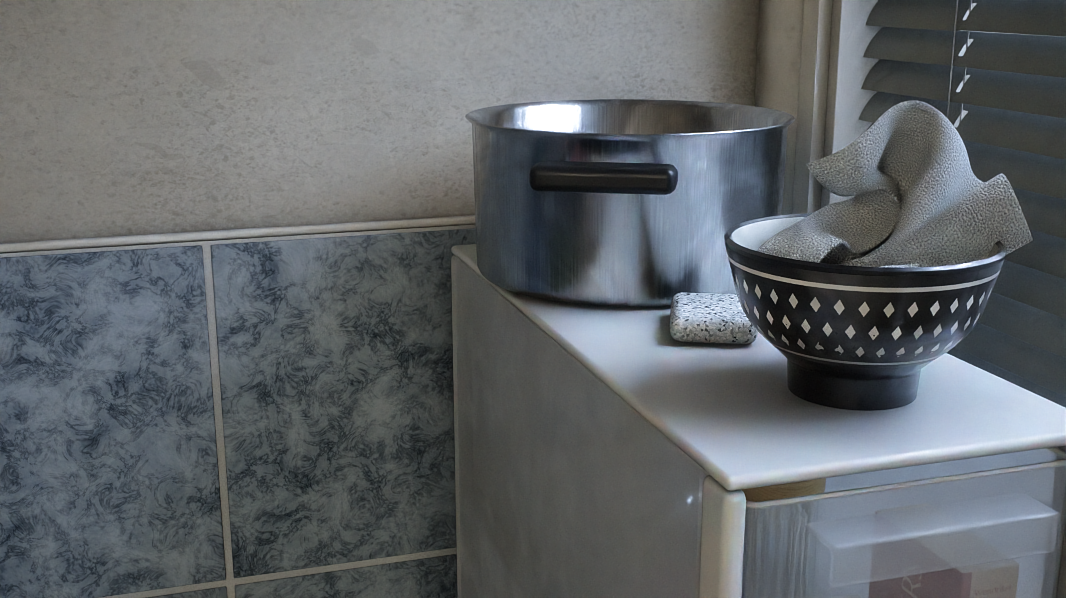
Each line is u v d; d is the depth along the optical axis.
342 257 0.836
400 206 0.848
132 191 0.792
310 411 0.856
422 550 0.909
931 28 0.757
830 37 0.838
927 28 0.760
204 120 0.794
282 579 0.881
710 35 0.886
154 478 0.834
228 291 0.818
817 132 0.853
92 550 0.833
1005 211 0.511
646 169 0.615
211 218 0.811
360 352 0.857
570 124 0.822
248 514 0.861
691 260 0.667
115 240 0.789
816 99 0.846
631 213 0.655
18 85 0.756
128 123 0.781
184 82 0.785
